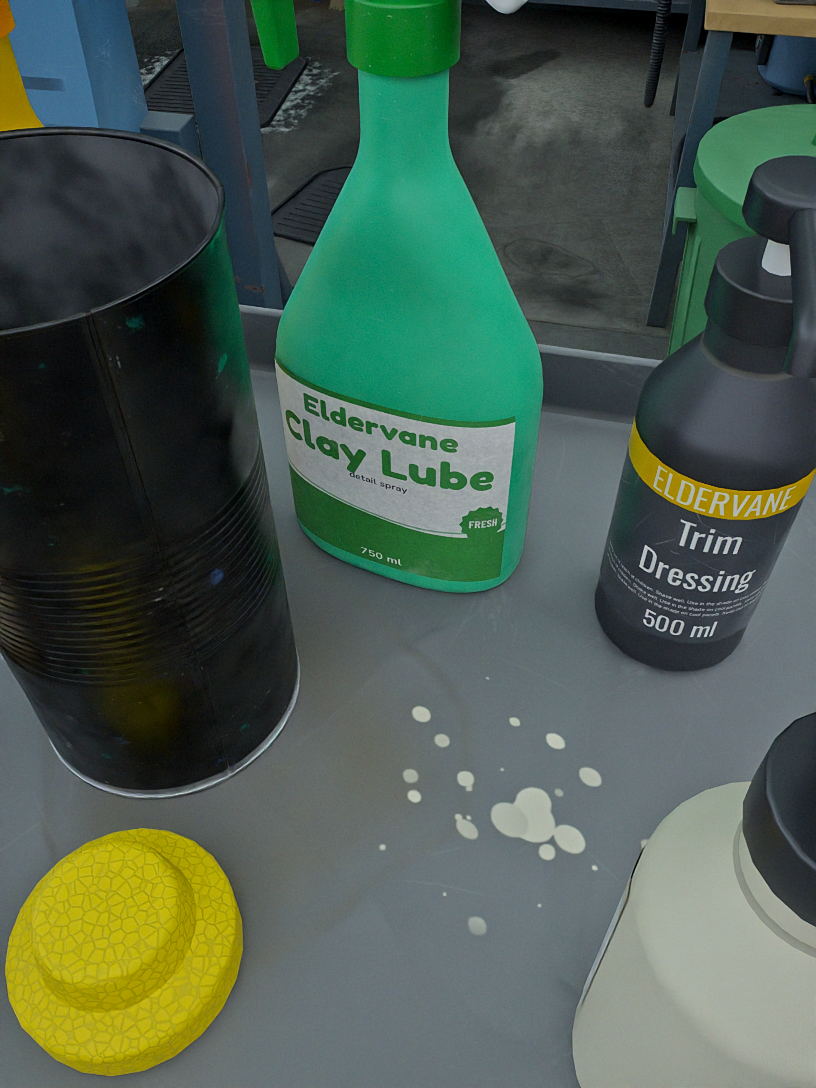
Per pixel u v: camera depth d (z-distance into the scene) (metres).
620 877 0.310
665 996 0.182
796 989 0.164
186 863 0.290
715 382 0.280
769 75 2.340
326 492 0.375
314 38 3.164
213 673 0.292
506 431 0.326
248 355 0.500
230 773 0.335
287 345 0.337
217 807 0.329
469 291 0.298
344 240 0.297
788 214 0.240
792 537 0.417
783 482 0.288
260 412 0.481
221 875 0.291
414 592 0.397
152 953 0.256
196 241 0.261
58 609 0.250
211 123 0.927
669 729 0.349
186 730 0.304
